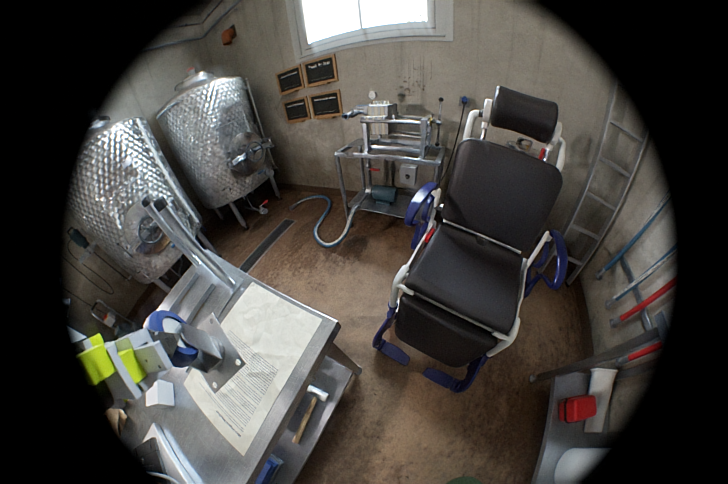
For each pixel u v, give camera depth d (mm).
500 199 609
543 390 685
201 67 999
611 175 623
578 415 329
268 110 1545
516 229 628
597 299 762
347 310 1220
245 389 265
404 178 1102
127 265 752
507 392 749
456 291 649
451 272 703
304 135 1688
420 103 1092
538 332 937
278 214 2055
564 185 954
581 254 1055
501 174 557
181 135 925
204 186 1366
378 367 966
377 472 569
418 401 817
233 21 657
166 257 1011
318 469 579
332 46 875
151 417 169
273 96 1390
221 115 1050
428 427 713
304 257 1564
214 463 150
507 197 587
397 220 1787
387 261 1467
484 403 742
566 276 1170
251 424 221
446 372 902
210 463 147
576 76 383
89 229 407
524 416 623
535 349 870
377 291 1299
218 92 904
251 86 1325
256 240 1782
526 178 505
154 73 577
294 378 287
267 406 248
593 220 918
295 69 1107
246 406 243
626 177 455
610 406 313
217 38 801
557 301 1046
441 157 1049
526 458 446
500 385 787
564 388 505
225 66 1121
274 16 667
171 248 1041
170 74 740
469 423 686
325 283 1374
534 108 347
